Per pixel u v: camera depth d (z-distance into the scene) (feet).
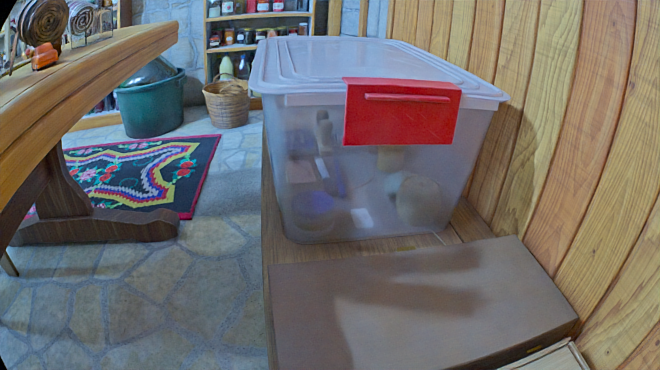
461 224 1.949
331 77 1.357
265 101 7.606
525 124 1.567
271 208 1.976
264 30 6.800
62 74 0.839
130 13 6.105
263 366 2.586
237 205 4.518
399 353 1.027
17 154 0.597
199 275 3.395
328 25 6.945
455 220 1.979
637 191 0.896
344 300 1.214
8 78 1.165
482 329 1.105
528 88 1.531
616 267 0.998
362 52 1.990
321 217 1.720
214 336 2.780
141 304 2.929
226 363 2.559
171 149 5.791
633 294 0.885
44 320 2.368
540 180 1.491
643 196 0.866
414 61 1.872
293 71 1.420
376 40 2.526
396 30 3.189
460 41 2.073
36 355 1.970
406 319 1.150
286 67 1.527
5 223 1.900
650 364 0.708
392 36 3.346
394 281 1.306
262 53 1.794
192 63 7.375
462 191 2.273
